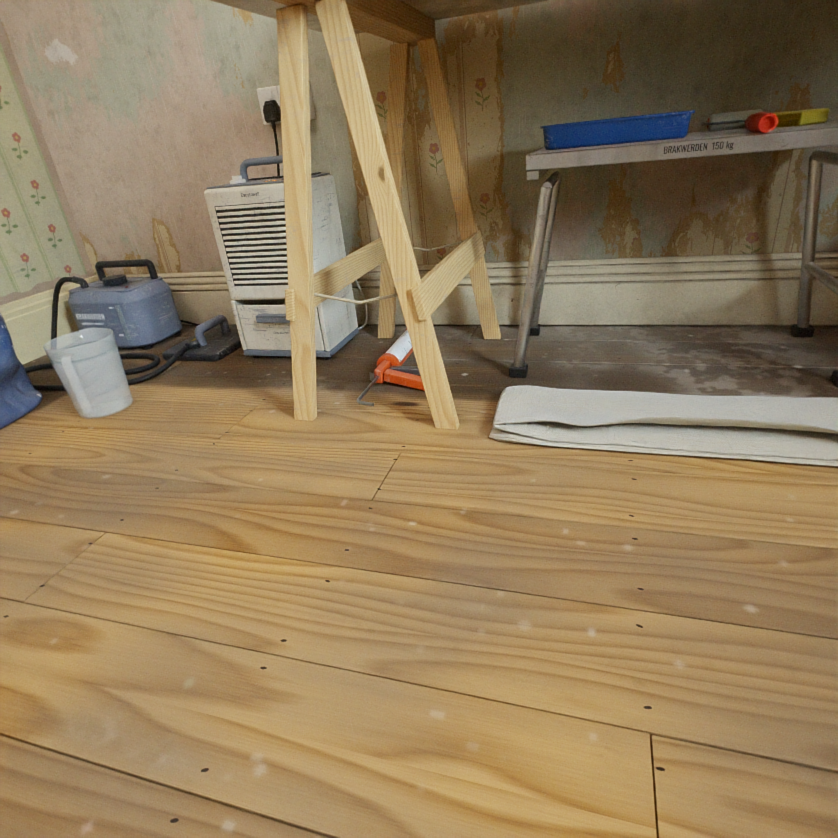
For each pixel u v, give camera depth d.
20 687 0.637
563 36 1.265
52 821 0.502
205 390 1.395
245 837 0.475
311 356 1.105
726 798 0.466
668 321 1.473
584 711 0.547
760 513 0.781
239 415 1.242
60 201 1.848
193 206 1.745
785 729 0.512
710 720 0.526
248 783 0.515
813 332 1.315
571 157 1.043
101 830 0.491
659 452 0.930
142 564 0.812
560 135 1.100
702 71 1.222
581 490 0.870
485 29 1.301
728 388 1.131
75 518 0.937
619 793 0.477
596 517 0.808
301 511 0.892
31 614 0.742
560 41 1.271
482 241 1.434
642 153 1.007
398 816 0.478
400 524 0.837
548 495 0.867
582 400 1.103
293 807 0.493
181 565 0.802
